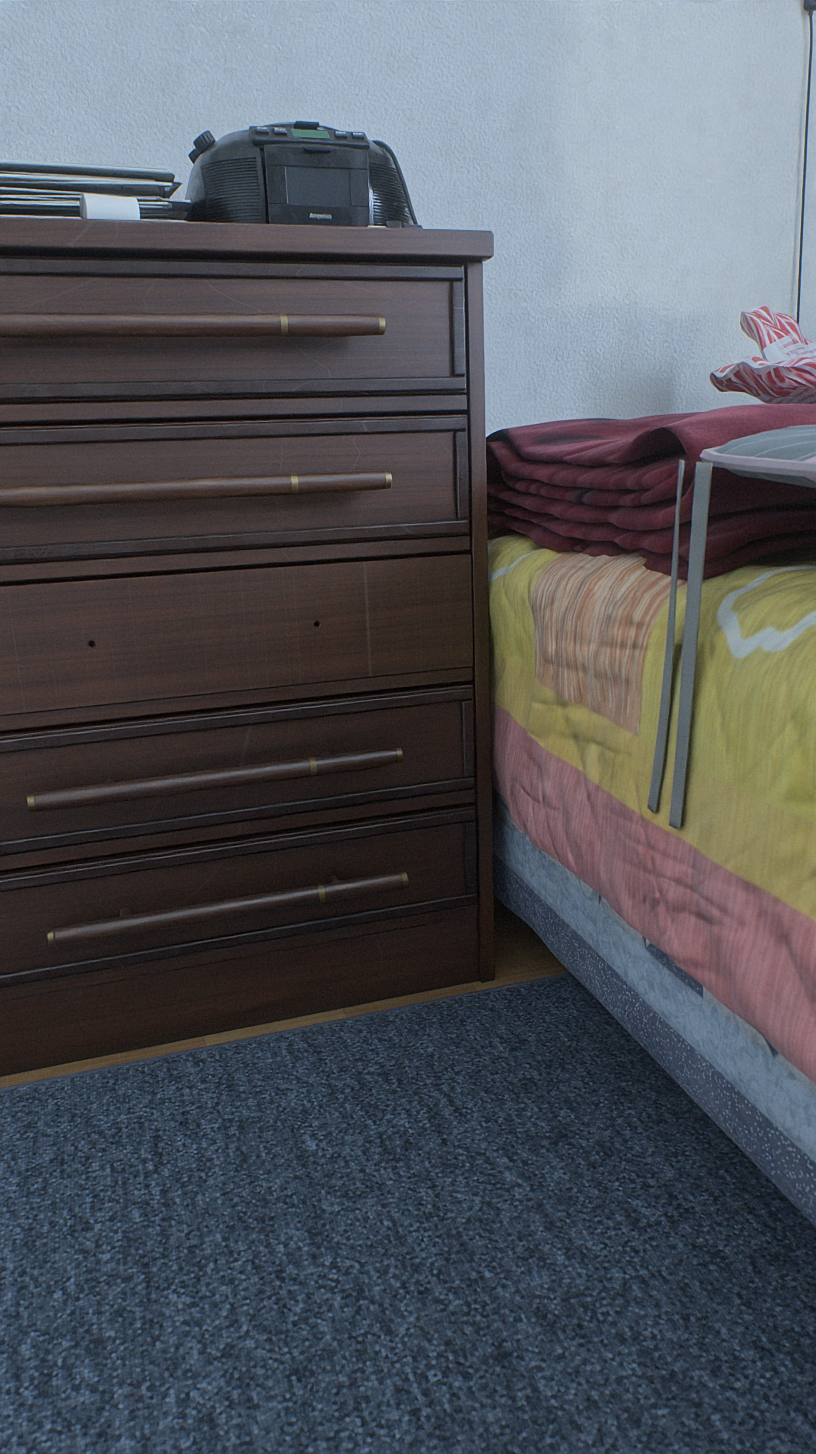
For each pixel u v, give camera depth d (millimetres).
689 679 712
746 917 675
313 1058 1076
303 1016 1166
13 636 961
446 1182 886
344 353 991
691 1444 646
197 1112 994
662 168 1485
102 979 1075
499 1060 1060
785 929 637
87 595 972
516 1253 805
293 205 1068
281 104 1309
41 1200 883
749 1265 784
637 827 802
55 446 932
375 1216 849
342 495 1024
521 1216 843
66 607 969
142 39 1244
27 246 873
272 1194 879
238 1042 1110
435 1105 991
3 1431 672
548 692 968
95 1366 718
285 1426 668
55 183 978
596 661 851
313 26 1298
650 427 1201
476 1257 802
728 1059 794
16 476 928
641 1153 913
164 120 1273
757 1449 641
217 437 970
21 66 1213
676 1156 907
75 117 1243
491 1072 1040
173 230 903
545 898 1112
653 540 825
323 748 1085
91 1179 906
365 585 1055
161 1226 847
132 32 1239
